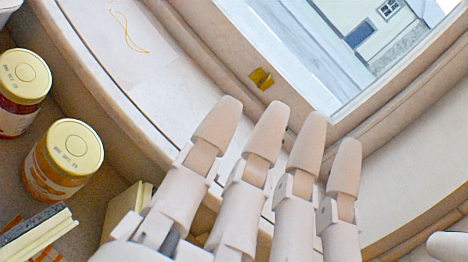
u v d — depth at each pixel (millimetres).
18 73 187
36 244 106
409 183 368
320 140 110
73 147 192
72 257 157
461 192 296
